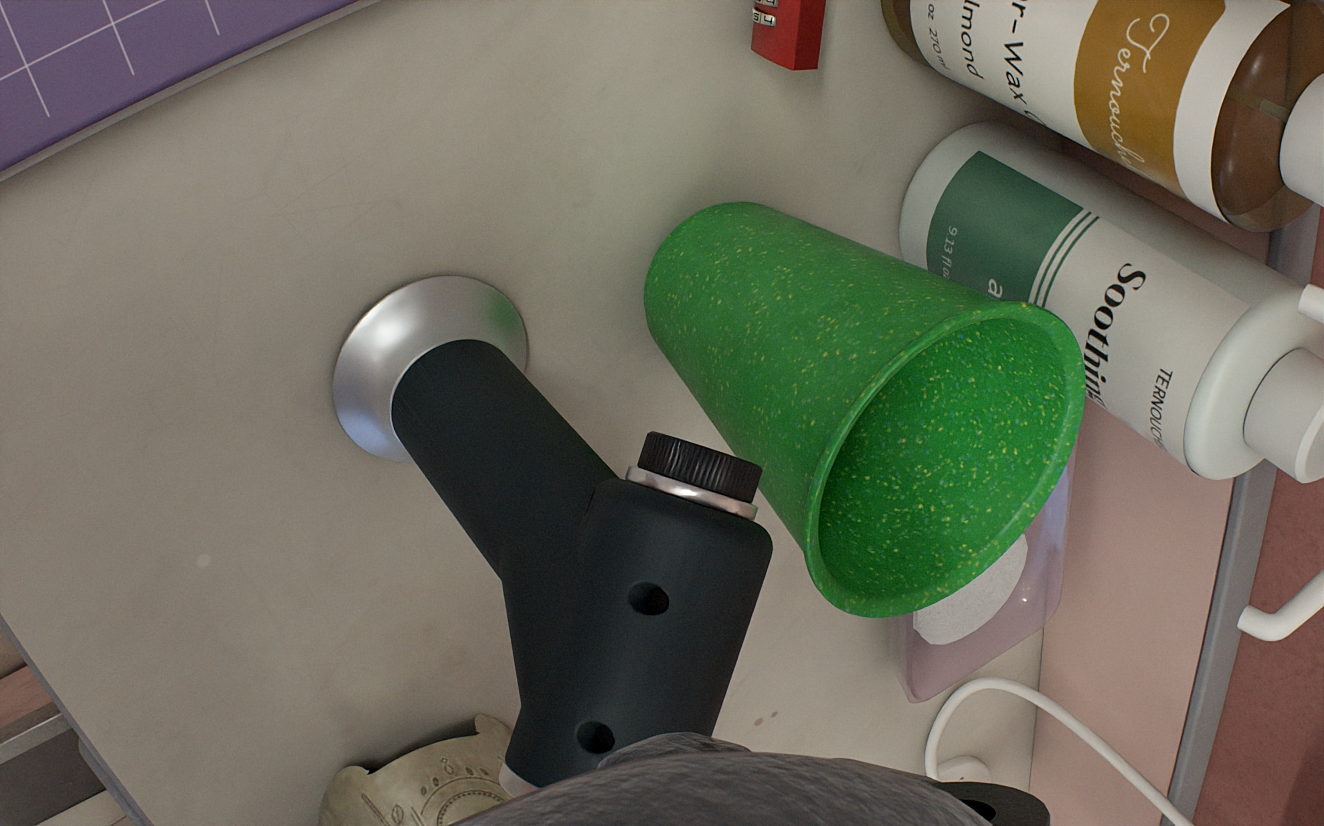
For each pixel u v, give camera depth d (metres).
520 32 0.310
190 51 0.256
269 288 0.309
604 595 0.250
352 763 0.403
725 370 0.323
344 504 0.353
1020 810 0.116
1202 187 0.283
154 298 0.294
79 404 0.296
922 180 0.395
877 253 0.326
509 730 0.430
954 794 0.121
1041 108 0.322
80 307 0.285
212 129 0.281
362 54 0.291
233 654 0.358
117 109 0.254
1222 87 0.266
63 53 0.241
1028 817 0.114
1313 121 0.262
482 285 0.338
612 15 0.320
